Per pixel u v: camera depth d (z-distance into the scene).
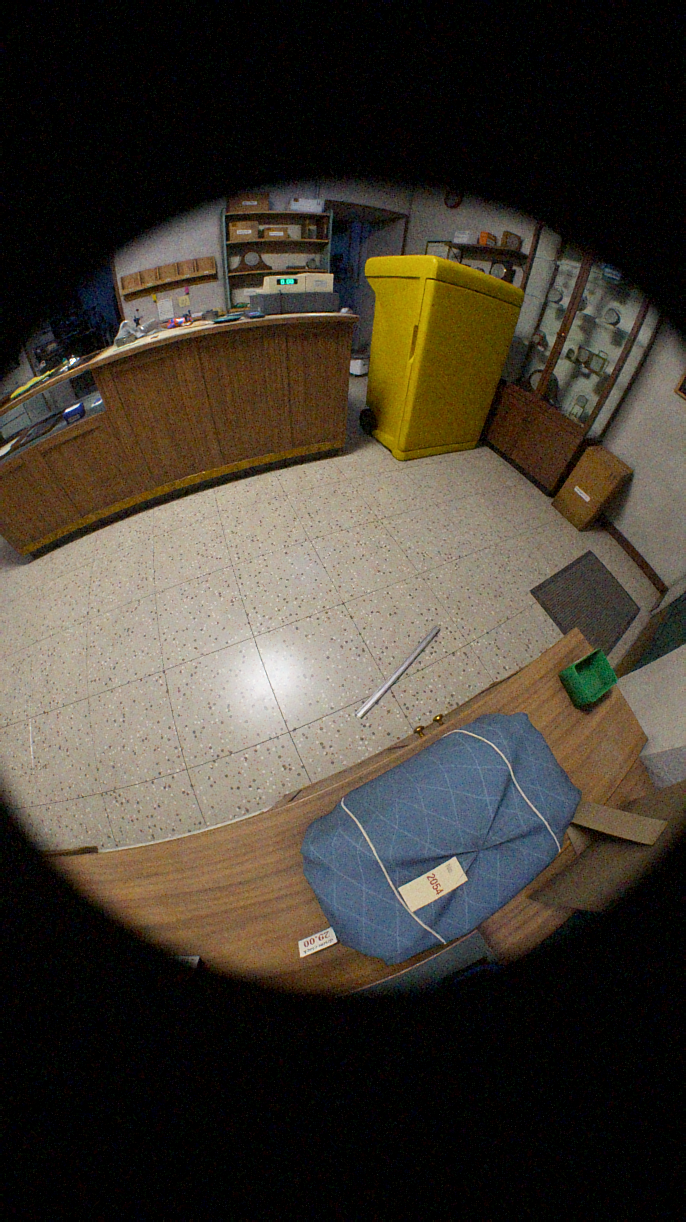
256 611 1.165
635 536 1.530
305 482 1.674
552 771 0.275
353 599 1.236
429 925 0.170
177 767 0.789
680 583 1.204
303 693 0.994
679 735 0.321
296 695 0.987
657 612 1.262
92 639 1.001
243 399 1.262
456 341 1.271
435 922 0.173
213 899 0.248
